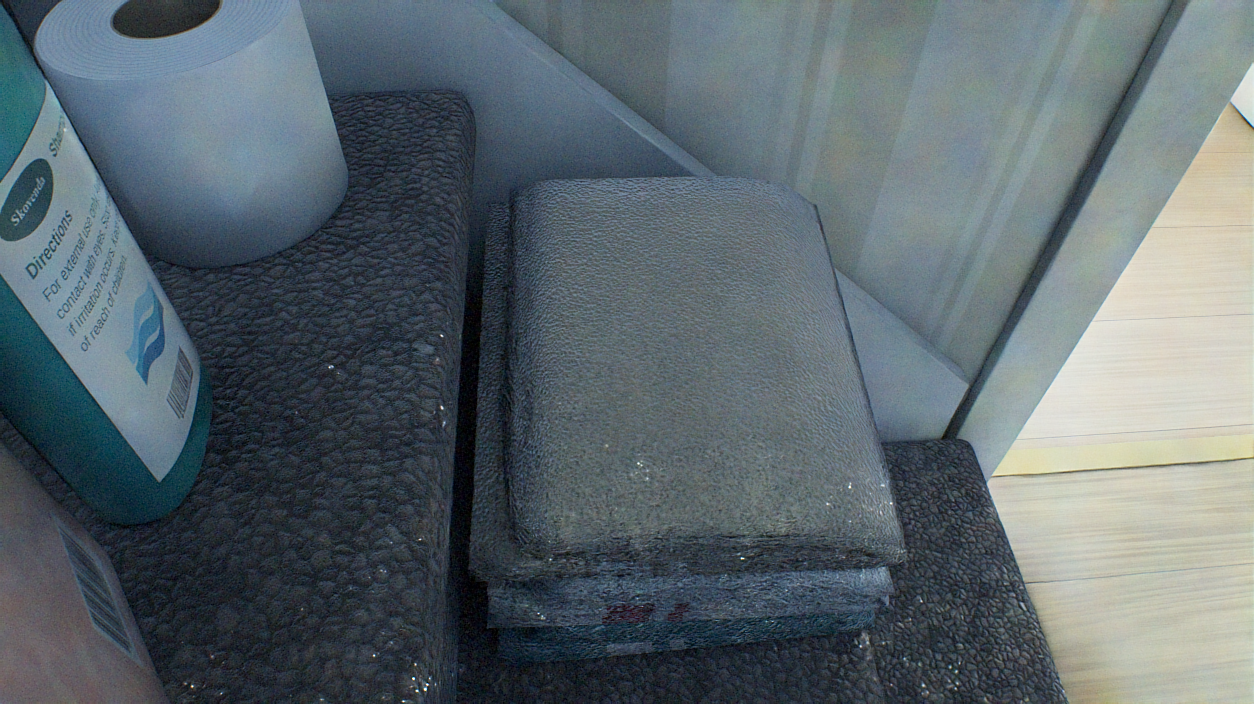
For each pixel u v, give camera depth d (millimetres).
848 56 521
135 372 269
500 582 438
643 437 407
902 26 507
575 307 452
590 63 513
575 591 415
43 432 252
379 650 276
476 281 619
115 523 304
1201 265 1279
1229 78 532
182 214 361
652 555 390
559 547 376
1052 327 720
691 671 474
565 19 489
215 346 358
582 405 414
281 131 359
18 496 230
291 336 362
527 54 482
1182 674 874
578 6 484
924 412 794
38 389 238
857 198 612
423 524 310
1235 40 510
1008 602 714
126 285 266
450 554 471
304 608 285
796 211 517
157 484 290
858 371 468
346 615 284
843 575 425
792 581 419
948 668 678
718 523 387
